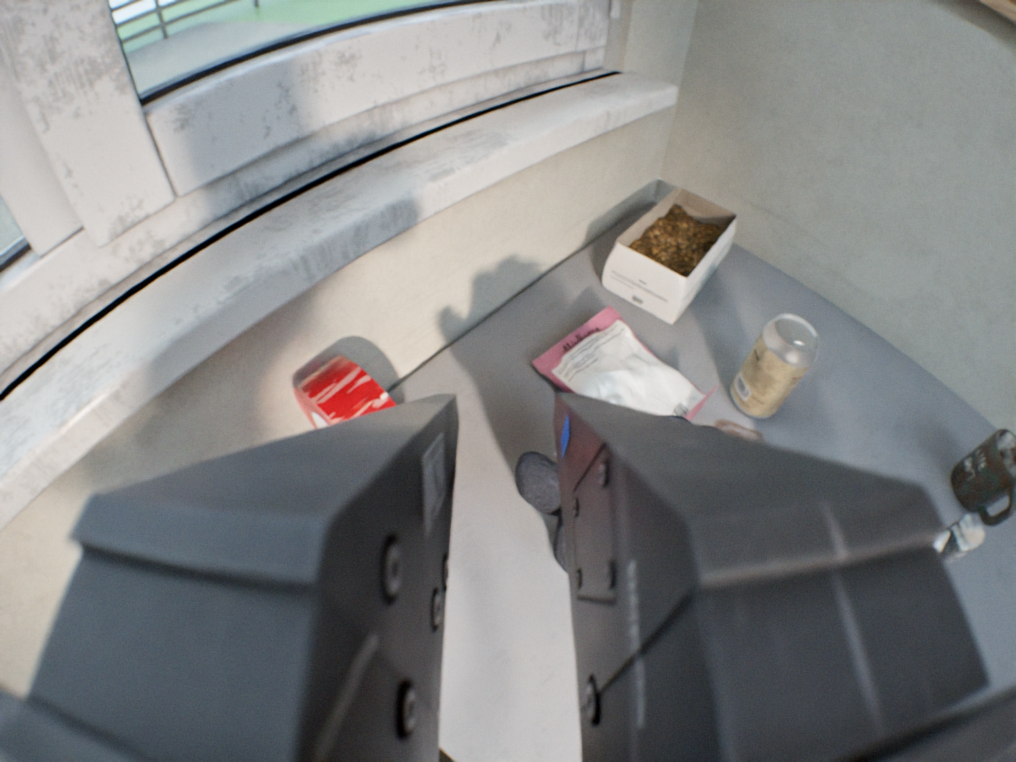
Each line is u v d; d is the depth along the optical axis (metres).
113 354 0.214
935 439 0.492
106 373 0.206
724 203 0.724
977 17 0.268
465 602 0.387
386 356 0.500
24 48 0.114
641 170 0.714
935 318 0.543
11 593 0.233
